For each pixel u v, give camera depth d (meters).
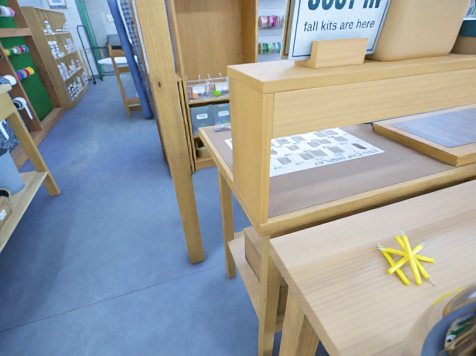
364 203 0.568
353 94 0.402
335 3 0.381
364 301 0.352
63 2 5.961
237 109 0.470
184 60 2.149
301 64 0.446
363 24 0.417
